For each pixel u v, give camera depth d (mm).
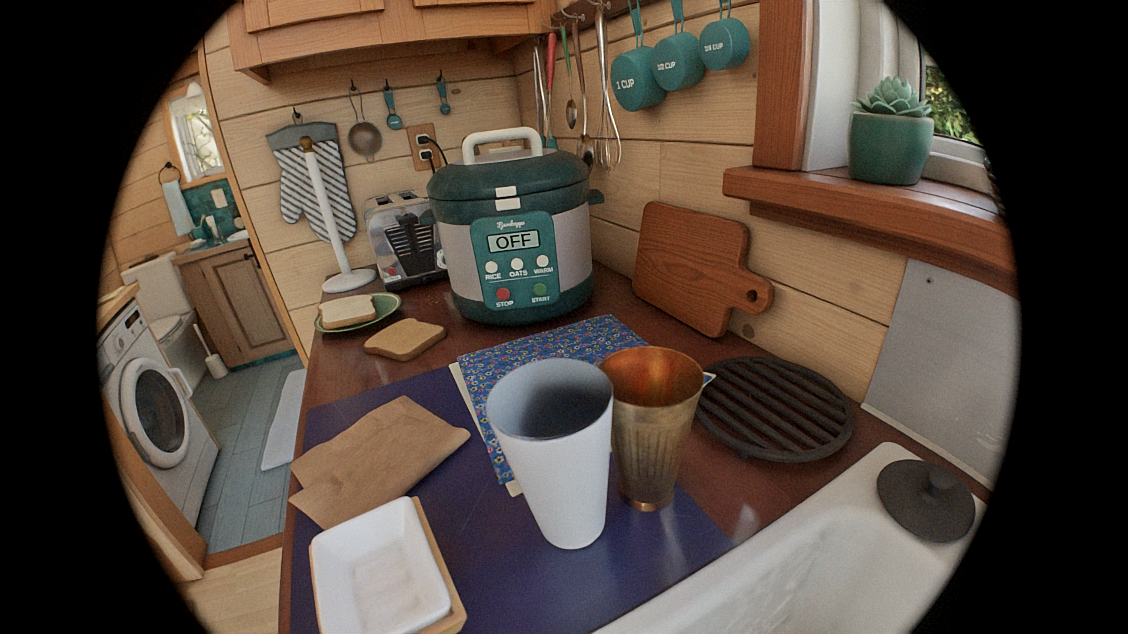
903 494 307
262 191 917
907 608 278
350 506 373
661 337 615
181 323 2262
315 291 1070
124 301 1271
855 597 332
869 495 325
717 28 412
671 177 635
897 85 316
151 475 1132
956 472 334
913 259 345
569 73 754
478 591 303
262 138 871
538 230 582
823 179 384
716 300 572
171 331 2115
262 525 1410
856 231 381
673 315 660
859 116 341
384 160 1016
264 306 2389
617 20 624
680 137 588
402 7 659
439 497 389
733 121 493
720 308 568
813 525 311
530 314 650
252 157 877
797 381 467
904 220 306
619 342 609
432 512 373
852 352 437
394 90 955
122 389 1151
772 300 501
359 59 885
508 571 316
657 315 678
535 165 568
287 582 314
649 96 571
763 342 560
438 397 533
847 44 376
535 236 586
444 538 348
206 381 2406
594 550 326
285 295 1038
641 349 348
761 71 415
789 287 499
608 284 816
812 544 316
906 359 376
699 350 573
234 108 816
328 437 480
